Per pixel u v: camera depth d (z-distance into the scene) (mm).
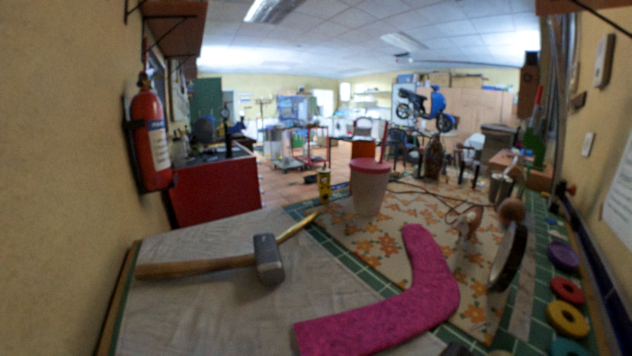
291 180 3249
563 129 333
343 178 3343
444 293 218
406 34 2891
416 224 395
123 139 376
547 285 180
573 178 414
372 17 2367
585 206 284
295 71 6781
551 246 243
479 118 3898
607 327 93
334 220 444
